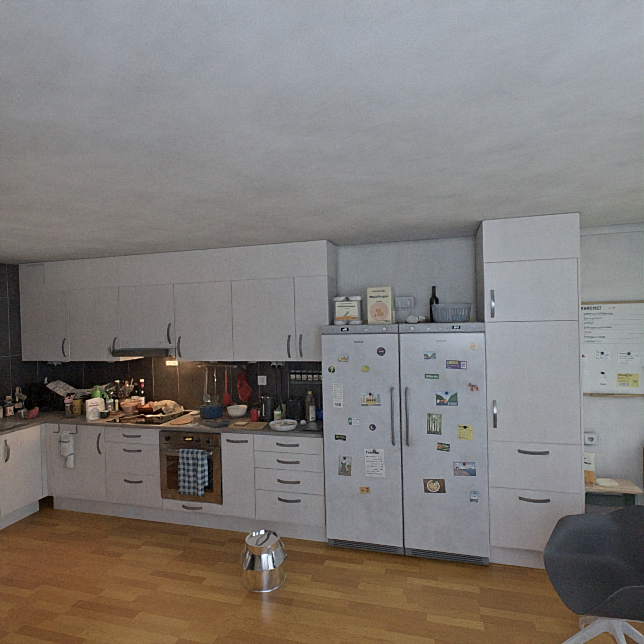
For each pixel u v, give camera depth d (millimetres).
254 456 3459
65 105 1249
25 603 2732
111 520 3848
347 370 3183
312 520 3333
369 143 1584
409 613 2545
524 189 2234
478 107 1330
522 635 2348
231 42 986
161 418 3933
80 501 4031
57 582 2945
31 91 1169
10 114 1294
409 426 3066
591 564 2234
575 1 885
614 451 3287
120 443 3817
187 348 3908
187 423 3730
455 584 2806
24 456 3839
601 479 3170
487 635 2355
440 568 2987
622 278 3250
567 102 1313
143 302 4028
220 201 2305
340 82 1166
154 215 2570
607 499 3232
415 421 3054
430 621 2474
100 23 912
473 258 3540
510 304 2910
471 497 2956
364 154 1691
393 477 3105
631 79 1191
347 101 1270
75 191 2063
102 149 1573
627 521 2212
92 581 2946
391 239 3600
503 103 1308
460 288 3573
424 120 1409
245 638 2381
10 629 2502
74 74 1095
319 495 3314
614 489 3057
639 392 3224
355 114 1354
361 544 3230
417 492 3060
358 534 3185
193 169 1806
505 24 950
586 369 3317
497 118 1408
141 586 2875
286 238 3426
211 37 966
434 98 1267
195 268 3870
